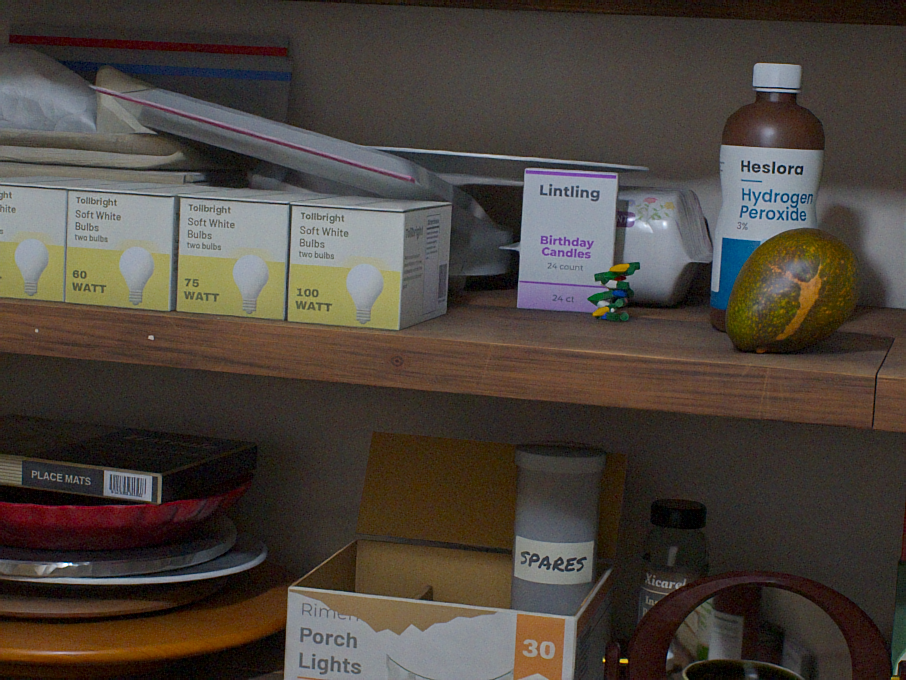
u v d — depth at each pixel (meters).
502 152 1.762
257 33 1.809
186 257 1.370
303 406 1.834
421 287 1.379
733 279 1.411
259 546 1.658
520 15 1.745
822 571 1.727
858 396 1.238
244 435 1.851
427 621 1.381
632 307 1.571
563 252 1.509
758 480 1.733
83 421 1.892
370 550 1.561
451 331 1.345
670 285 1.546
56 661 1.465
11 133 1.580
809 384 1.245
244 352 1.339
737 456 1.735
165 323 1.352
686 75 1.714
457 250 1.589
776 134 1.390
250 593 1.655
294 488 1.844
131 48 1.826
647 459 1.756
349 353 1.320
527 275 1.516
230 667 1.624
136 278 1.378
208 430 1.860
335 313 1.342
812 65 1.686
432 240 1.398
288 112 1.809
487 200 1.770
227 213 1.359
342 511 1.834
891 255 1.685
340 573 1.521
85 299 1.389
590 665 1.437
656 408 1.272
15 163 1.584
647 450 1.755
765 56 1.695
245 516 1.859
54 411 1.899
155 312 1.366
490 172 1.545
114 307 1.384
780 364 1.260
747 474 1.735
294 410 1.836
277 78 1.761
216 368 1.346
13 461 1.563
